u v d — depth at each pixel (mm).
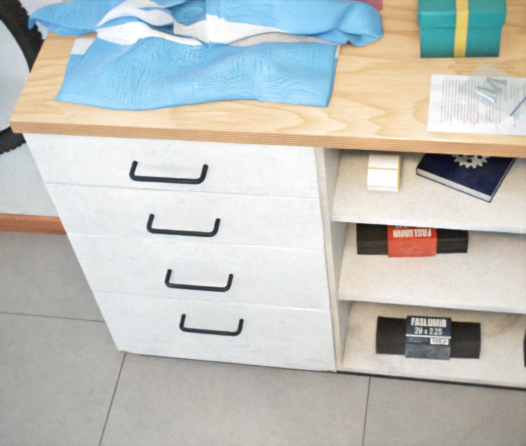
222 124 1551
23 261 2581
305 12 1589
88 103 1602
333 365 2109
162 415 2247
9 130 2146
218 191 1690
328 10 1587
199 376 2300
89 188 1748
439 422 2154
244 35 1629
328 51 1603
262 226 1750
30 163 2411
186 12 1676
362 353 2163
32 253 2594
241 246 1811
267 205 1698
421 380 2217
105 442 2221
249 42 1643
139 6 1601
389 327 2130
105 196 1759
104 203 1777
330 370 2128
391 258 1995
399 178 1764
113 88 1595
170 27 1675
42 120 1606
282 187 1651
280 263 1833
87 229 1854
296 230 1741
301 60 1590
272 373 2282
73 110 1612
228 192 1688
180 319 2037
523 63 1557
